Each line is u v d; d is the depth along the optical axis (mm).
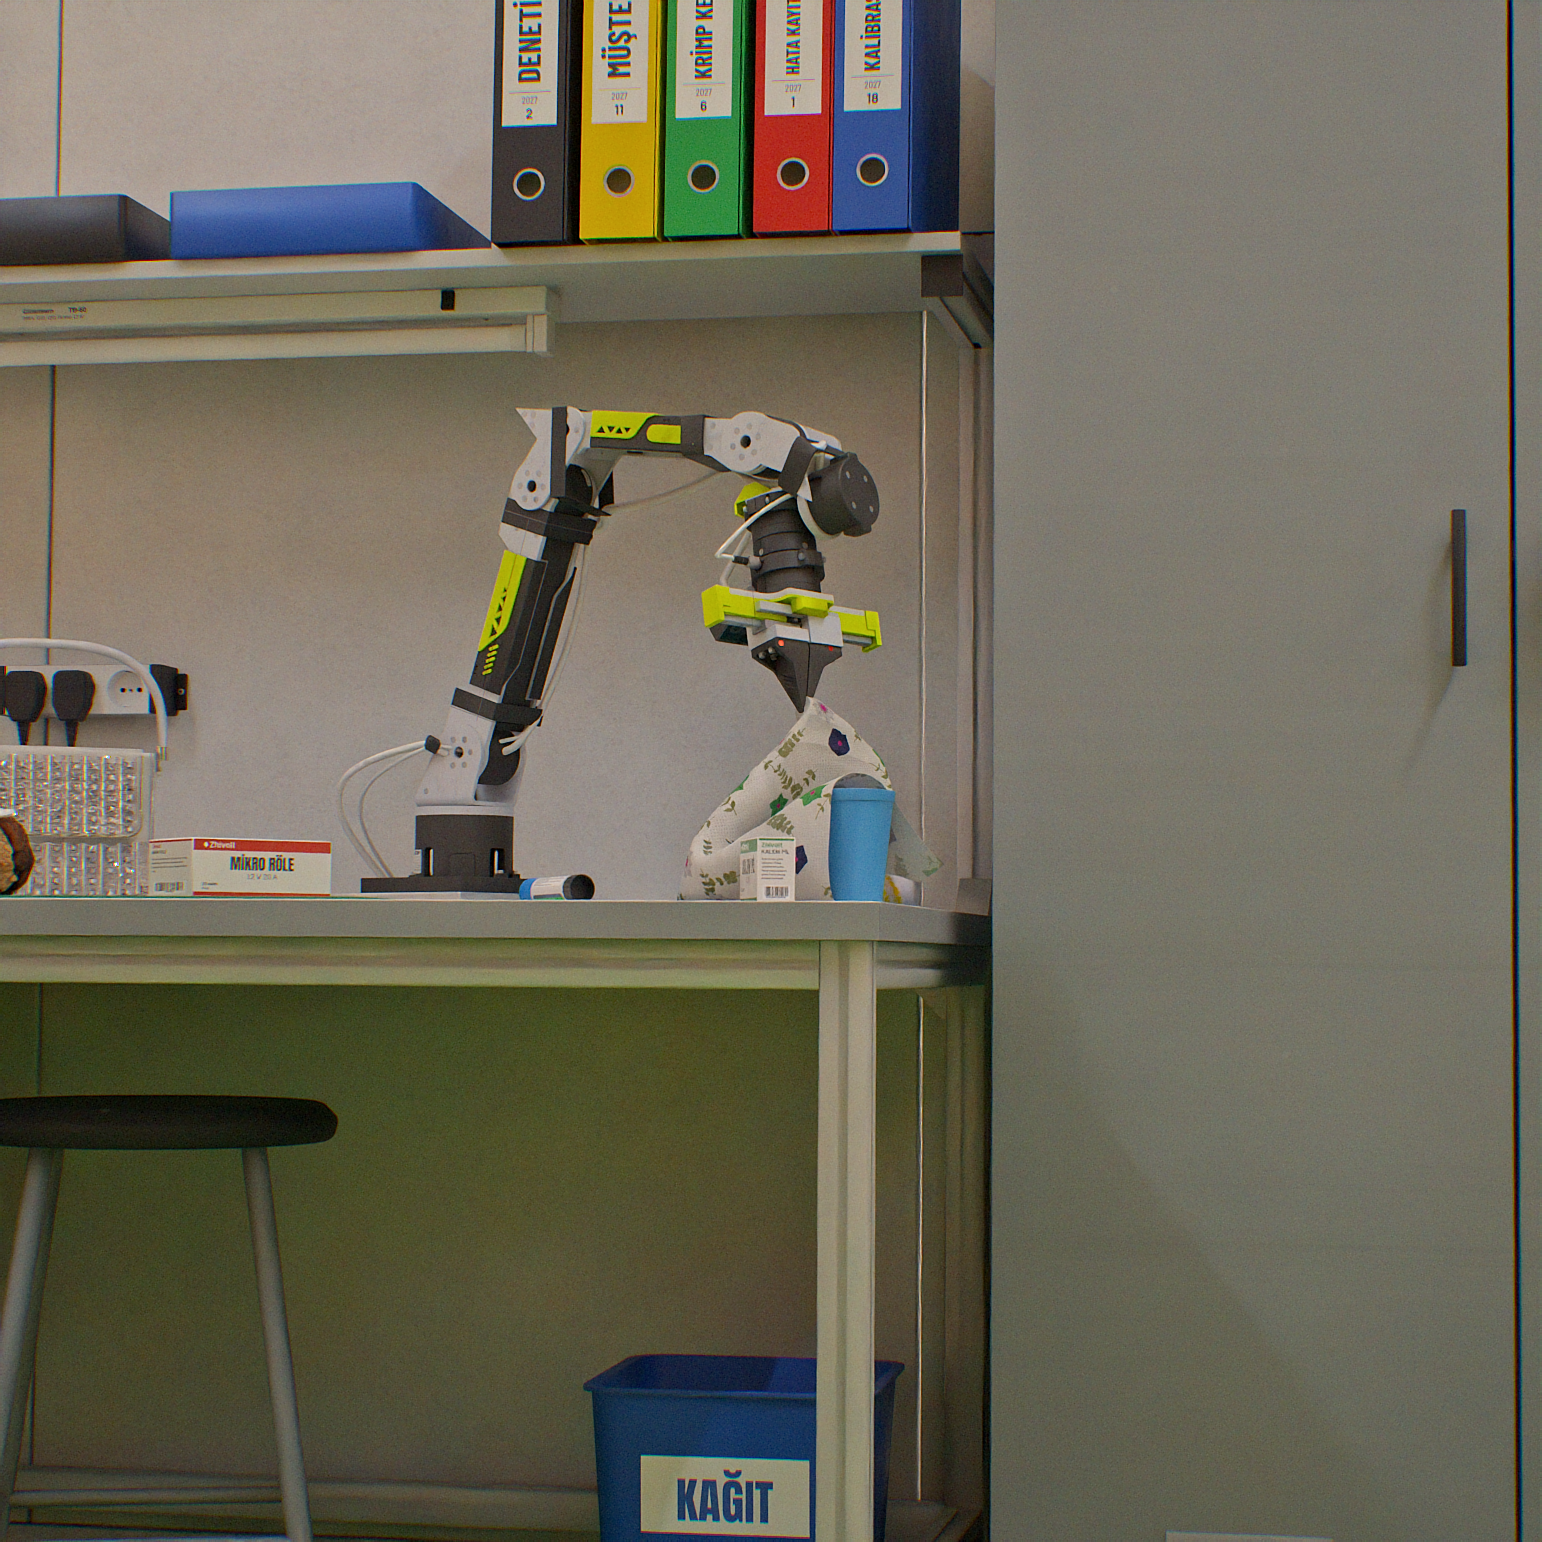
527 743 3453
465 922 2612
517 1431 3410
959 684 3314
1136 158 2930
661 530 3438
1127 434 2916
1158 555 2904
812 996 3377
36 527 3576
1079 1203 2884
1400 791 2851
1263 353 2897
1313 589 2876
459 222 3293
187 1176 3498
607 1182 3407
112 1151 3516
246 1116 2850
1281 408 2891
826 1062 2570
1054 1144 2891
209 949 2676
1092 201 2935
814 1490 2952
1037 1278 2887
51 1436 3510
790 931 2560
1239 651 2885
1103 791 2902
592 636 3446
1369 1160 2837
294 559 3516
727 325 3437
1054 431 2929
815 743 2859
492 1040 3441
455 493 3485
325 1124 2936
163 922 2662
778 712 3402
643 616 3436
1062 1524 2870
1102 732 2905
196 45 3574
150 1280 3499
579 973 2614
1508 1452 2800
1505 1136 2816
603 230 3097
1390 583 2863
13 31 3617
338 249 3163
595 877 3430
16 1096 3541
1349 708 2864
